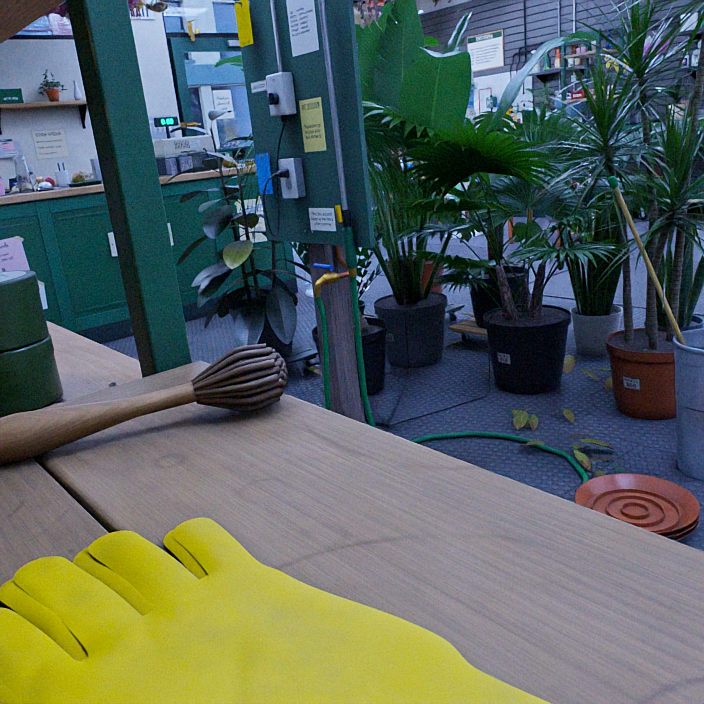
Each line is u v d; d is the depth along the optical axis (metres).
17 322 0.505
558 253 2.385
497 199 2.563
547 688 0.196
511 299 2.696
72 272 3.992
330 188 2.083
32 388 0.519
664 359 2.274
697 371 1.874
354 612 0.225
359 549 0.271
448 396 2.785
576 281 3.079
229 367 0.408
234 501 0.318
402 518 0.289
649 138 2.333
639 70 2.307
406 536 0.276
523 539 0.266
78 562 0.276
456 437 2.404
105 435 0.411
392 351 3.170
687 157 1.945
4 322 0.498
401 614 0.232
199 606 0.235
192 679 0.202
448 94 2.436
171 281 0.522
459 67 2.337
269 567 0.256
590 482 1.907
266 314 3.086
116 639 0.222
